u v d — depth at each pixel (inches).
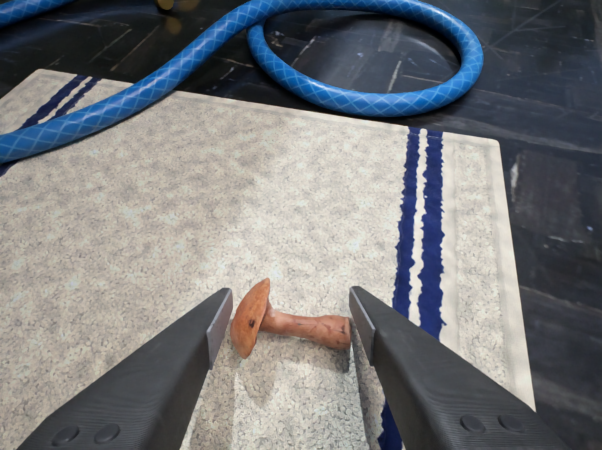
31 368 5.81
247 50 12.04
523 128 9.51
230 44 12.29
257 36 11.26
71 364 5.84
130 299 6.51
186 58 10.07
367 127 9.35
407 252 7.06
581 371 5.86
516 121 9.68
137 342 6.04
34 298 6.54
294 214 7.65
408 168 8.44
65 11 13.85
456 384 3.10
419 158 8.64
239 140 9.09
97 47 12.22
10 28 13.05
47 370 5.79
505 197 7.88
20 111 9.87
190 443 5.17
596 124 9.57
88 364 5.84
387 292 6.55
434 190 8.02
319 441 5.17
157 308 6.40
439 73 11.11
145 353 3.69
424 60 11.56
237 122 9.52
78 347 6.00
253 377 5.69
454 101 10.24
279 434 5.22
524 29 12.70
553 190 8.20
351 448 5.11
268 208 7.75
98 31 12.89
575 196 8.08
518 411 2.75
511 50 11.87
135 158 8.72
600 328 6.28
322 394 5.54
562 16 13.25
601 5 13.73
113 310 6.39
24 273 6.85
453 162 8.55
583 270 6.96
